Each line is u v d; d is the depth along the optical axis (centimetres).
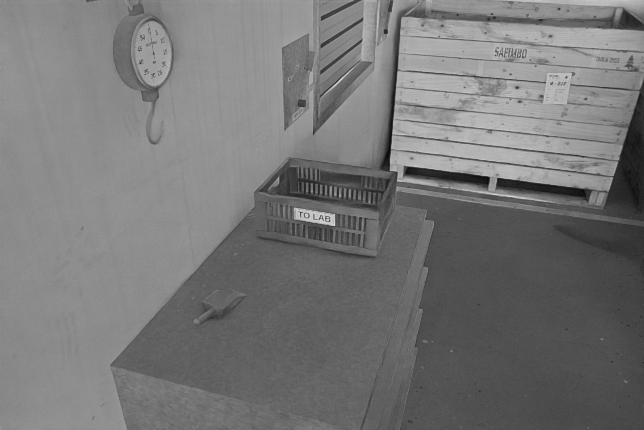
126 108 115.1
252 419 116.9
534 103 367.8
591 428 219.8
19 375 97.7
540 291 301.1
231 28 155.0
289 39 200.3
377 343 130.5
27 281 96.0
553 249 340.0
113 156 113.4
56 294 103.5
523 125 377.0
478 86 373.7
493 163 396.4
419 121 418.5
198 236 155.5
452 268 320.1
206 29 141.7
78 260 108.0
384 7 353.0
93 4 100.9
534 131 376.7
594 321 279.0
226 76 156.7
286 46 196.9
